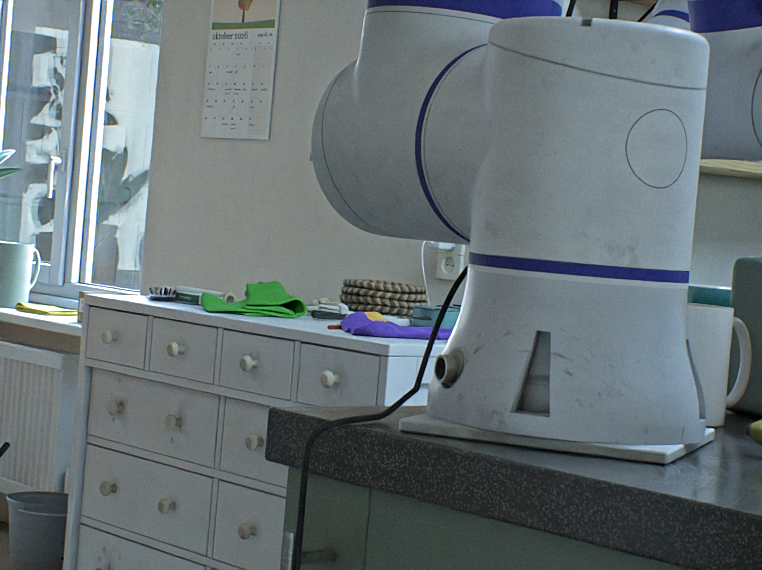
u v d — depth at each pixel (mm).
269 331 3589
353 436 1242
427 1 1371
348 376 3407
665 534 1037
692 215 1252
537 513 1111
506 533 1159
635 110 1202
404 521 1231
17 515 4808
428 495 1184
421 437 1208
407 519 1229
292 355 3535
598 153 1201
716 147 1420
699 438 1243
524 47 1222
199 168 4912
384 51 1389
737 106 1370
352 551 1269
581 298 1204
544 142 1210
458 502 1163
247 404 3666
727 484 1103
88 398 4101
